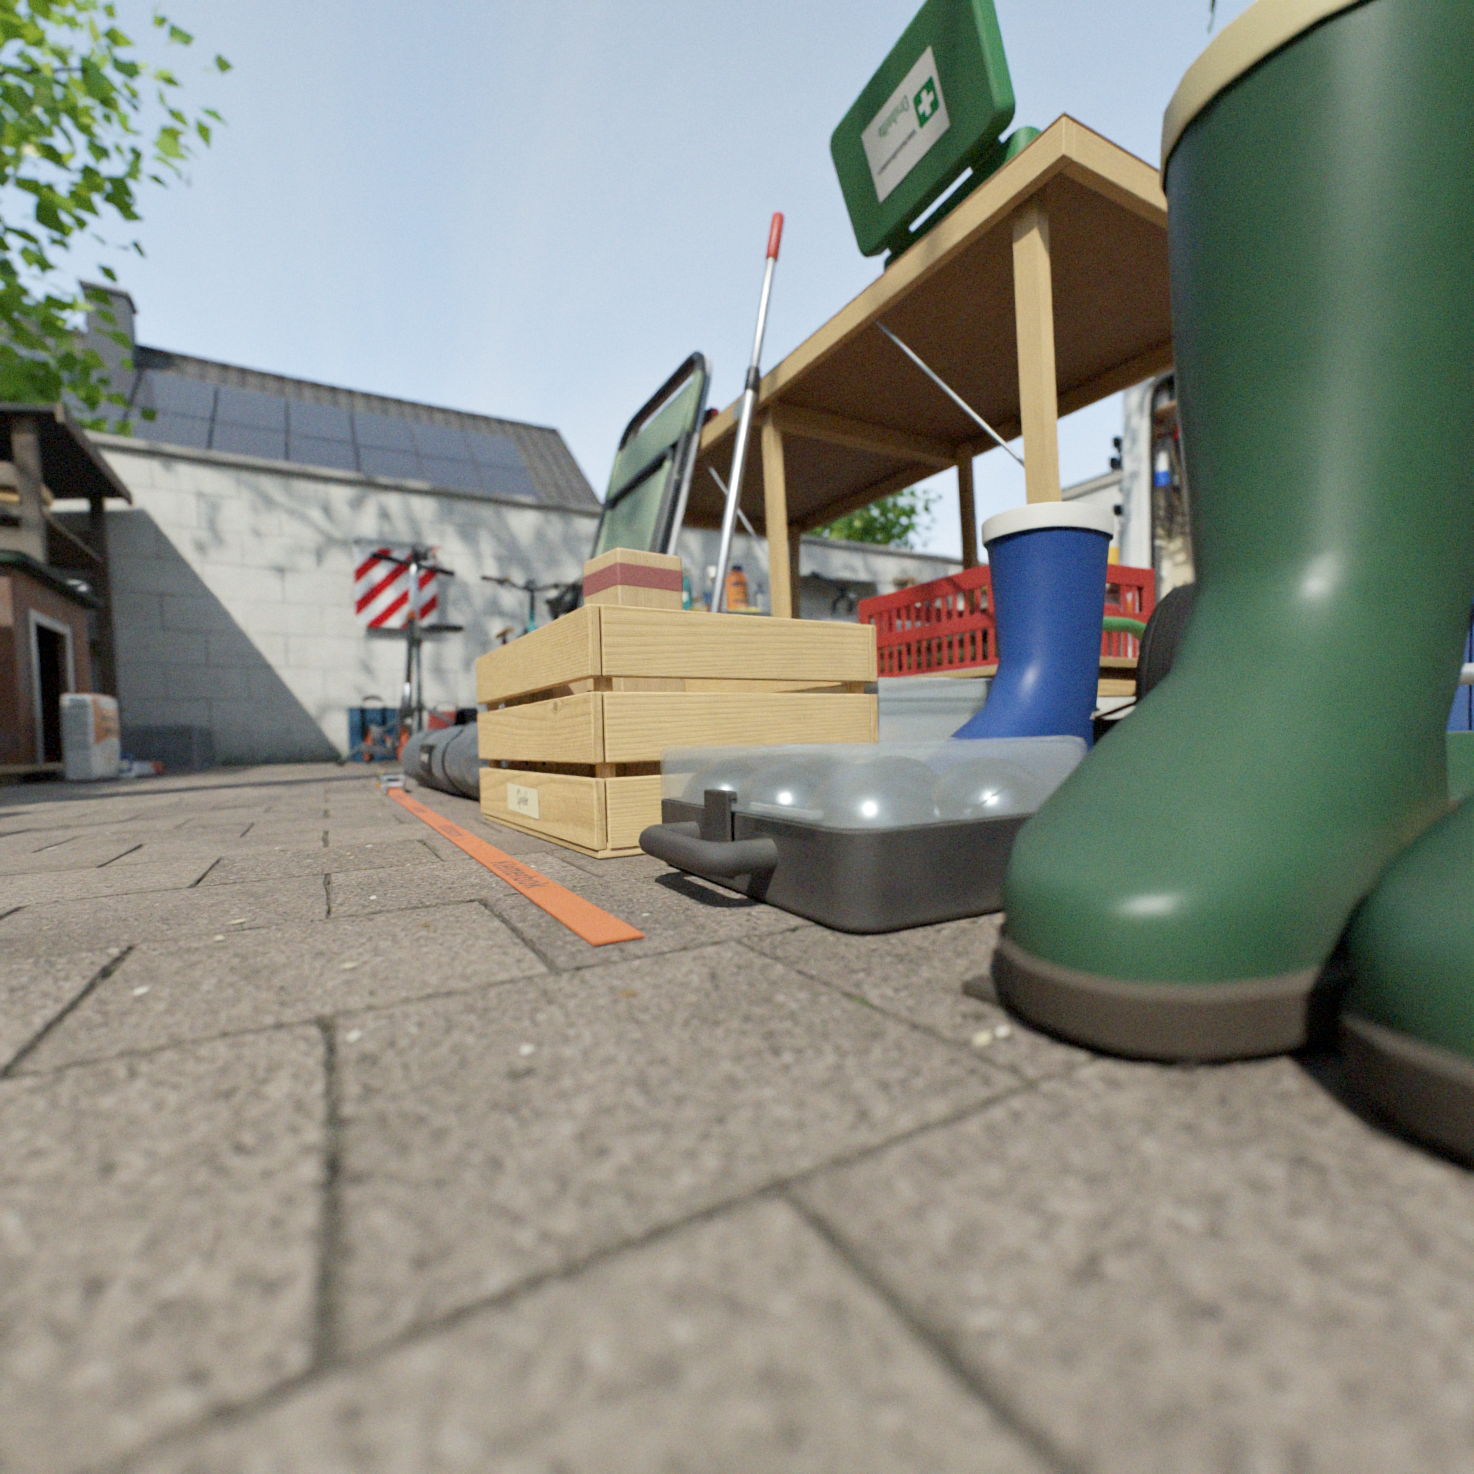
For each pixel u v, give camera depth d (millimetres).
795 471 1817
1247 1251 127
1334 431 283
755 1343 111
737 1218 139
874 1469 92
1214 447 316
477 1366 108
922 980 269
